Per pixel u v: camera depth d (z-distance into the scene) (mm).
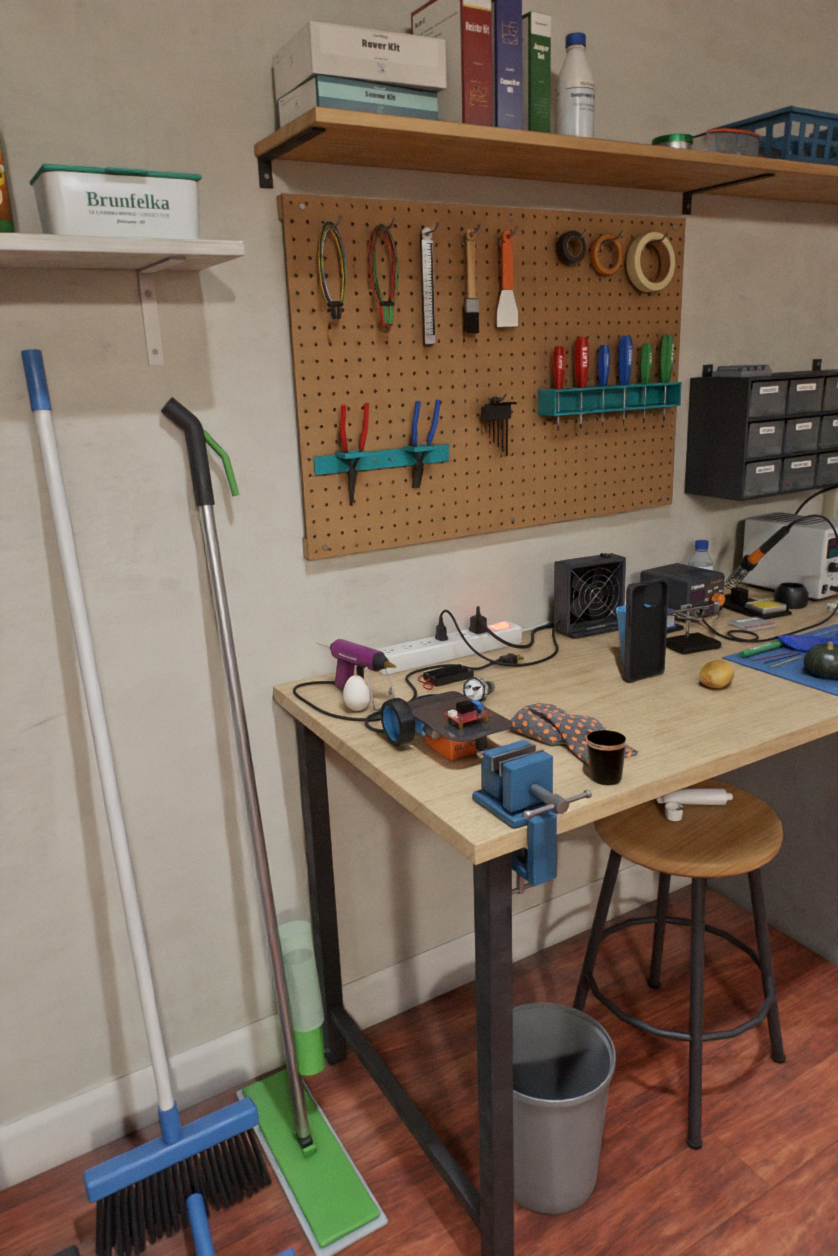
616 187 1650
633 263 1641
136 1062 1564
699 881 1452
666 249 1673
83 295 1235
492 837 1011
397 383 1485
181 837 1506
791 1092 1613
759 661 1533
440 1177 1471
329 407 1433
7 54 1125
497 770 1059
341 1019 1642
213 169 1283
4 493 1242
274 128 1313
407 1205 1424
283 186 1339
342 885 1704
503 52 1279
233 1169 1429
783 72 1793
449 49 1272
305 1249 1360
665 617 1467
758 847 1440
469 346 1539
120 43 1186
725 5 1680
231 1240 1378
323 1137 1531
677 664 1541
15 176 1161
